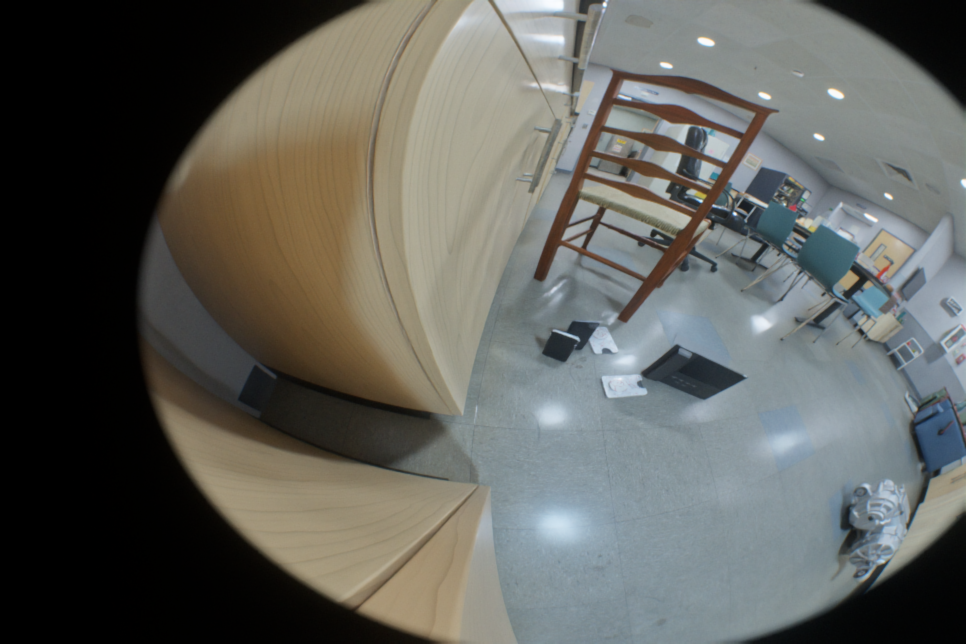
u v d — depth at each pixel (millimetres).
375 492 87
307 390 341
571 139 3242
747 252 2896
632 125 5506
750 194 3925
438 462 372
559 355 687
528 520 319
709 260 1668
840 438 692
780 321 1448
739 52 699
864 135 975
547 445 492
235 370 159
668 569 226
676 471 500
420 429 418
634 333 903
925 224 1478
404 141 64
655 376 707
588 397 636
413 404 347
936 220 1091
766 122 2350
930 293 1698
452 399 316
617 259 1364
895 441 720
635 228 1983
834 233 919
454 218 175
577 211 1928
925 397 1319
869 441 696
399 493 107
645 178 3640
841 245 892
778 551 229
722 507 408
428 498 117
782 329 1359
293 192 60
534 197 1138
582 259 1244
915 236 1880
